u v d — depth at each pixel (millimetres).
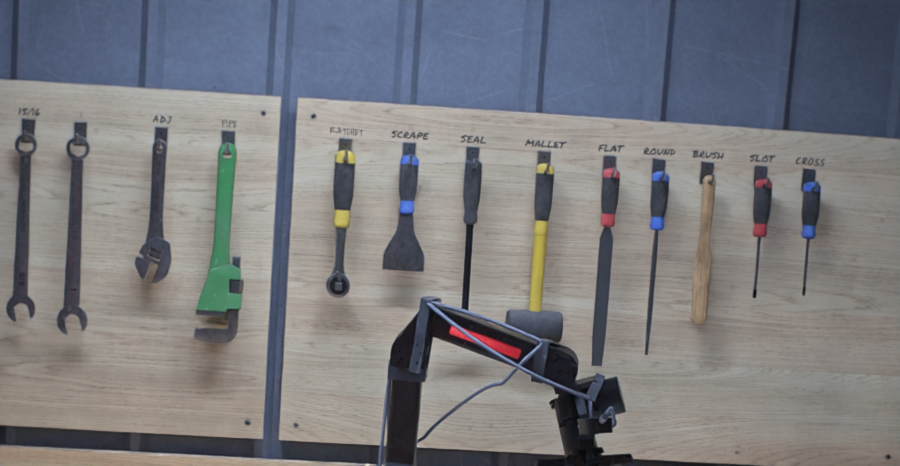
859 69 4027
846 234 4056
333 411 4062
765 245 4050
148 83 3924
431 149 3965
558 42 3976
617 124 3979
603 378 3651
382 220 3988
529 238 4015
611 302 4053
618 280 4045
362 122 3945
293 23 3933
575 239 4022
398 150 3961
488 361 4062
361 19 3941
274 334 4055
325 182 3965
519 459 4149
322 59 3952
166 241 3917
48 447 4055
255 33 3933
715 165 4009
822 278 4072
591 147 3985
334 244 3992
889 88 4039
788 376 4110
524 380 4075
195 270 3984
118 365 4013
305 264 3996
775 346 4095
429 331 3646
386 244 3998
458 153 3970
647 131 3986
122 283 3979
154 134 3923
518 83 3988
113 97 3902
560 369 3639
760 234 3988
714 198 4023
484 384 4071
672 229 4030
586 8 3966
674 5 3973
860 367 4116
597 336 4010
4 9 3891
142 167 3934
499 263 4022
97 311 3988
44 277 3967
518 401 4083
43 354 3998
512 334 3645
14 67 3906
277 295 4041
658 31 3969
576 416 3641
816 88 4029
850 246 4062
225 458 4071
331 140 3948
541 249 3972
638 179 4005
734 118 4031
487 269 4023
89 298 3981
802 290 4020
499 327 3664
